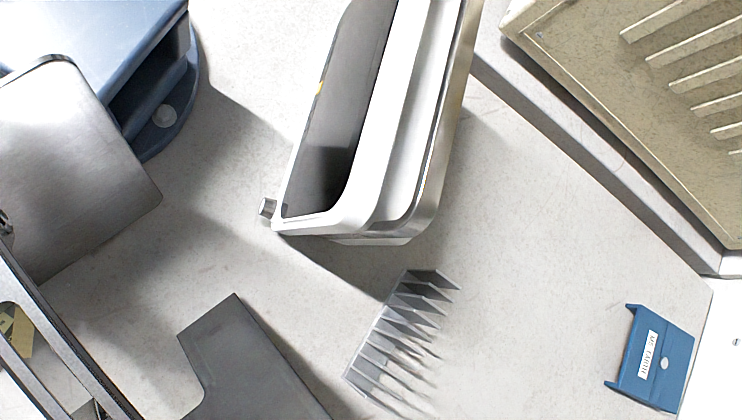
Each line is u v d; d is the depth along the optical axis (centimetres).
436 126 18.8
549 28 32.7
